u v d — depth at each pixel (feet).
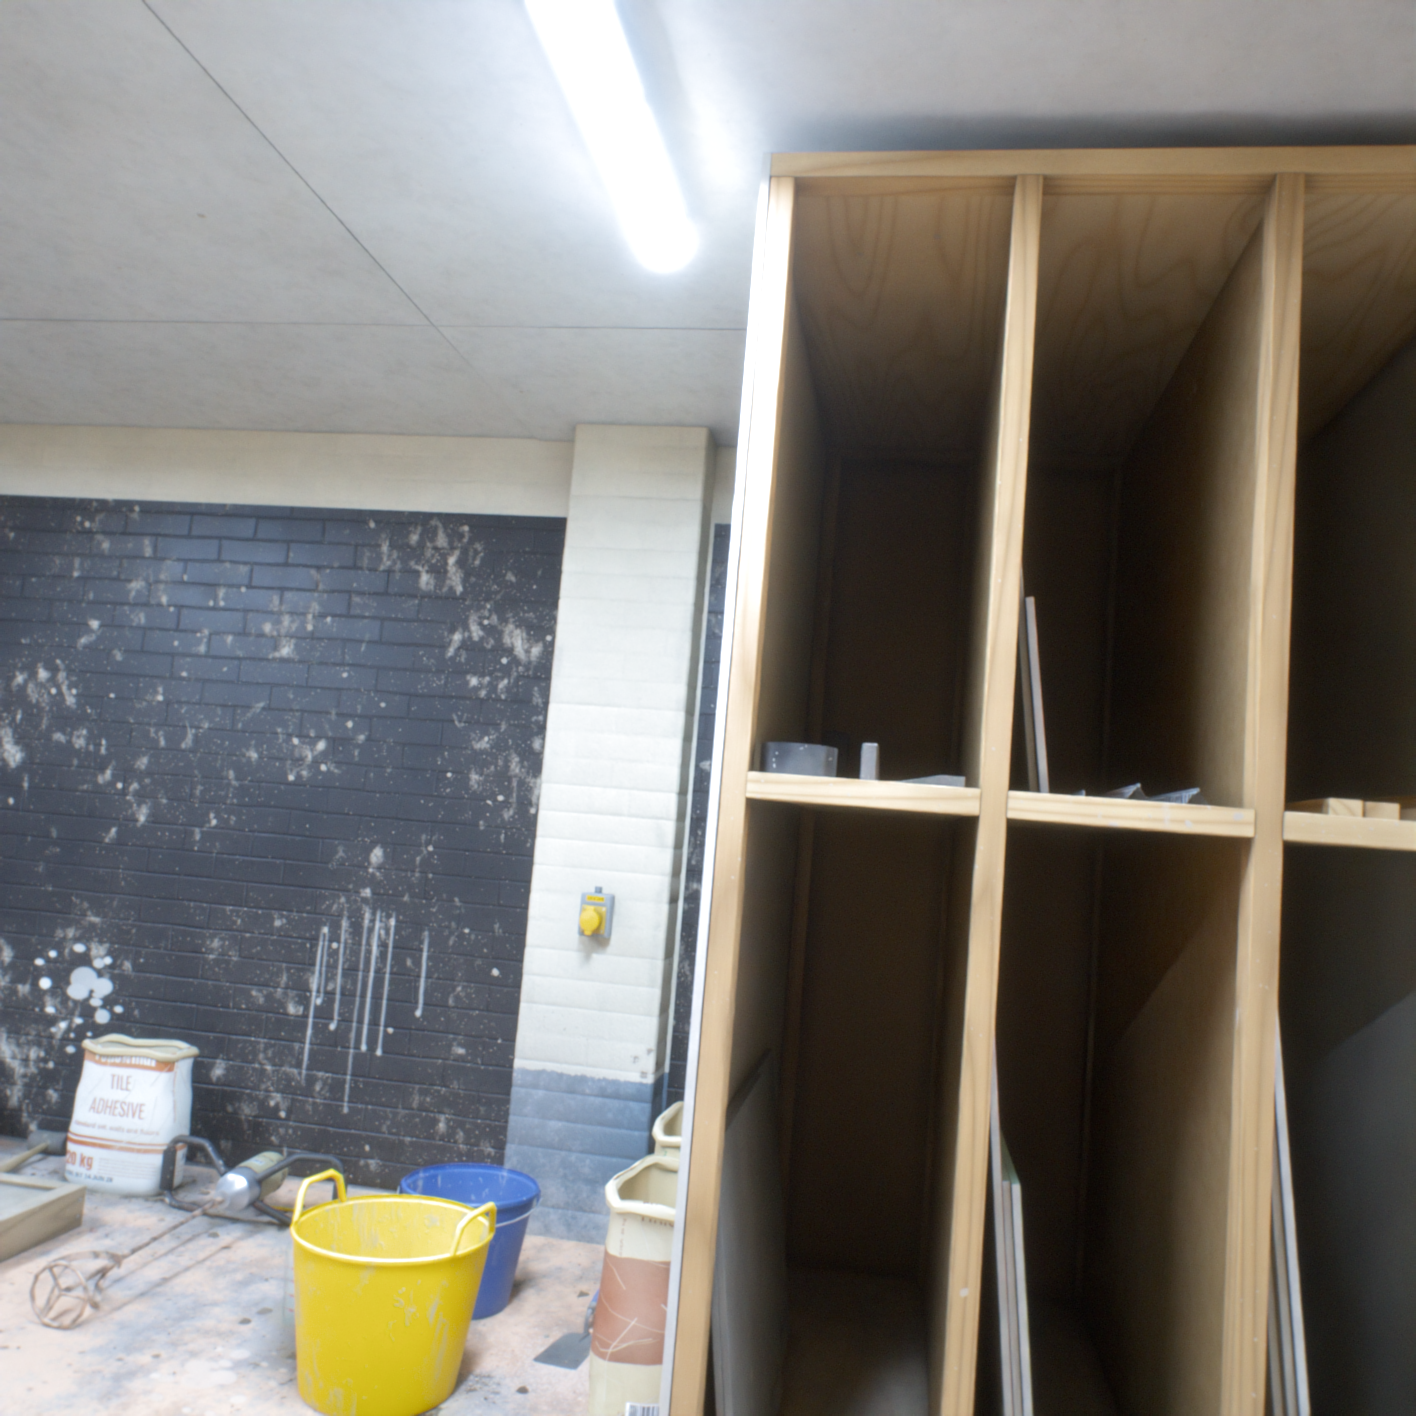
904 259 7.180
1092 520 10.500
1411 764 7.239
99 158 7.333
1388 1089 7.264
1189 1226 6.378
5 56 6.374
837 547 10.829
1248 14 5.285
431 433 12.224
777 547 7.622
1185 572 7.519
